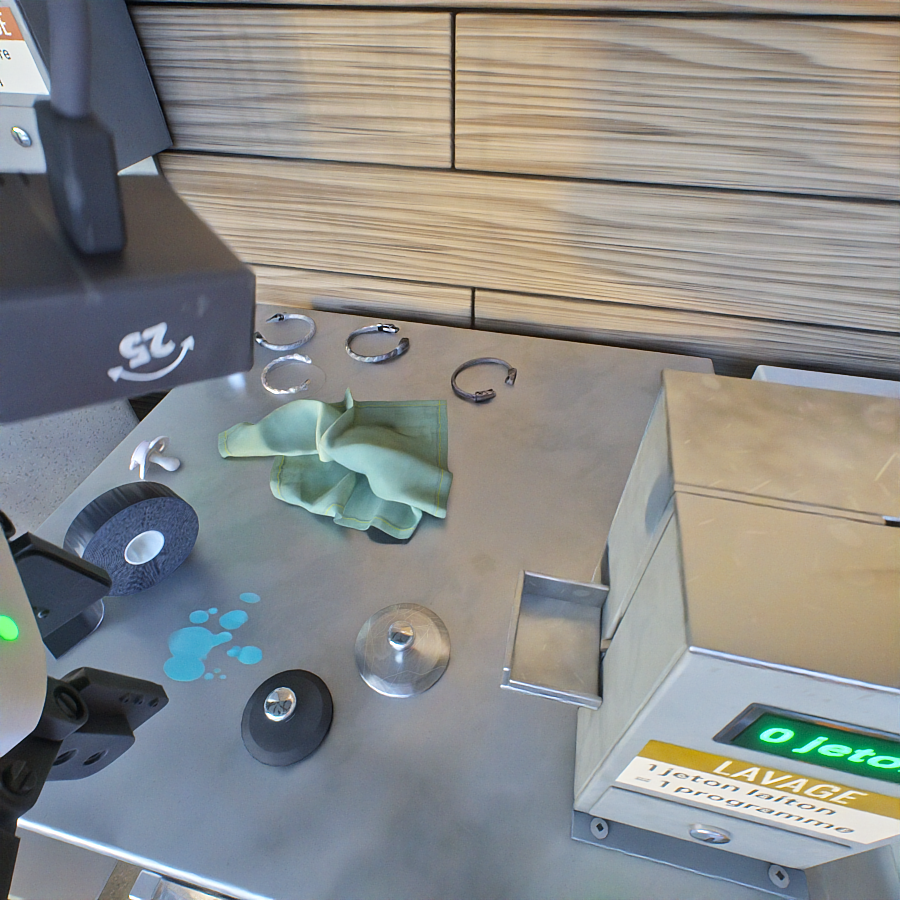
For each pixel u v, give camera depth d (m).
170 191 0.103
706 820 0.253
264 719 0.331
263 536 0.441
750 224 0.557
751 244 0.570
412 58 0.523
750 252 0.576
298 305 0.764
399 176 0.604
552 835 0.295
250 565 0.421
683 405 0.223
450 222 0.628
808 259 0.567
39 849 0.358
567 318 0.681
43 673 0.094
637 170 0.547
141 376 0.089
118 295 0.078
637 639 0.216
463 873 0.283
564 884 0.280
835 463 0.198
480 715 0.340
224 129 0.613
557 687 0.268
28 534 0.150
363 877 0.282
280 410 0.525
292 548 0.432
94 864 0.352
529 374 0.600
